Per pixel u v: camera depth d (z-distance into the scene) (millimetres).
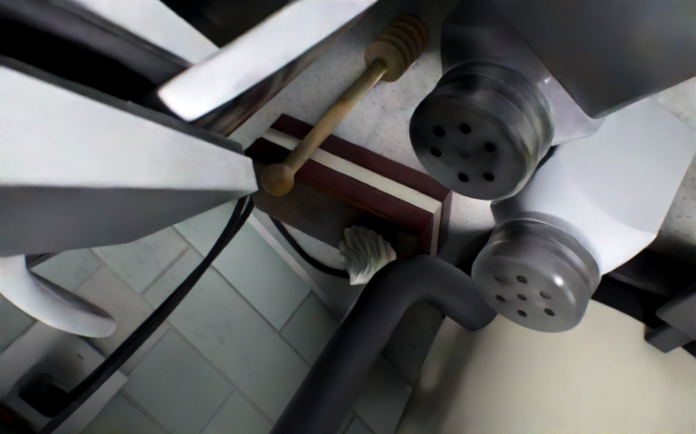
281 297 527
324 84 358
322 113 377
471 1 214
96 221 54
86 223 54
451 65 204
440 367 324
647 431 277
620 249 226
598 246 223
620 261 231
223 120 135
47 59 52
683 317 270
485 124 178
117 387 440
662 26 135
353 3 54
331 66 344
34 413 409
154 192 51
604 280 313
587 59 148
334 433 259
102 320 118
